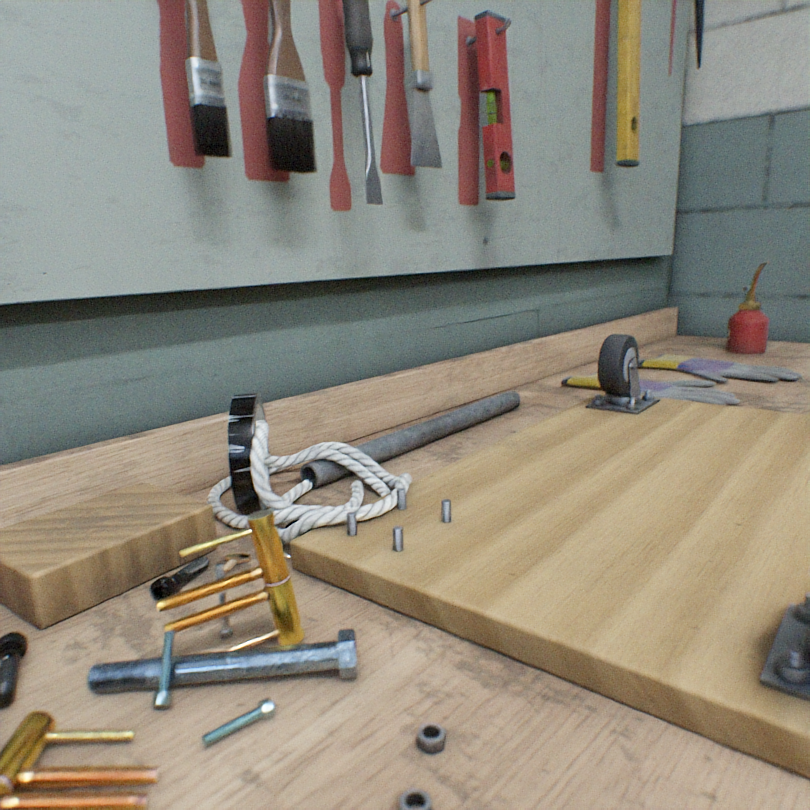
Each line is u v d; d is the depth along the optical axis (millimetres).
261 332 722
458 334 999
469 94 882
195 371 668
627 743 307
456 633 395
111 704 345
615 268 1389
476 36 833
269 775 295
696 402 851
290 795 284
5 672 356
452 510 526
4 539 459
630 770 291
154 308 625
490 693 345
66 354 570
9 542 454
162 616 428
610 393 854
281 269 688
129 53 541
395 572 428
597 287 1337
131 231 562
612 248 1282
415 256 845
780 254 1462
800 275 1444
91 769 290
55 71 501
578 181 1143
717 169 1512
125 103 544
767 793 277
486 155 857
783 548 444
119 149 545
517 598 392
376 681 357
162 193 578
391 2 752
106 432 607
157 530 474
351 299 819
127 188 555
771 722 287
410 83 743
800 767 283
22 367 545
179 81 575
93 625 420
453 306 980
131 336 612
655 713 322
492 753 304
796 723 284
